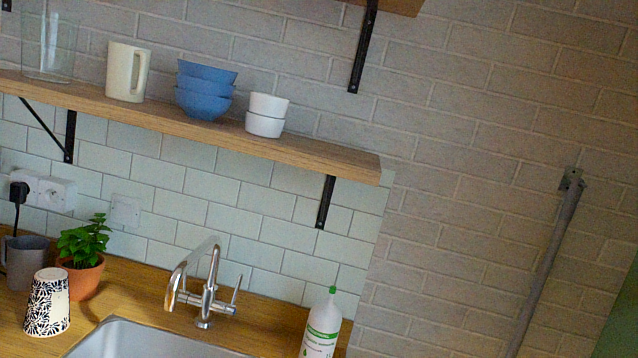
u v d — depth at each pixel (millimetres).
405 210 1012
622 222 955
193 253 833
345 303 1080
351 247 1045
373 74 954
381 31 933
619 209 950
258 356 987
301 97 985
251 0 953
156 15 987
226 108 879
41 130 1083
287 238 1062
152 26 993
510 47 907
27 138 1092
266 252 1077
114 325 992
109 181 1089
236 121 982
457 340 1066
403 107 961
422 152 977
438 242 1018
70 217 1126
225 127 846
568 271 994
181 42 993
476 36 911
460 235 1008
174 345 994
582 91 908
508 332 1045
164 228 1098
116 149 1068
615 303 992
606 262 978
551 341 1036
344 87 968
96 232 1040
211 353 986
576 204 910
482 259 1014
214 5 965
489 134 950
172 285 760
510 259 1005
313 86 976
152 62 1012
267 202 1048
